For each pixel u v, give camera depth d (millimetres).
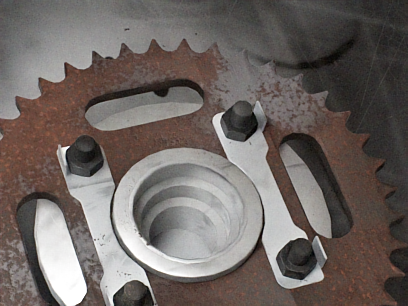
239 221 456
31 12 536
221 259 434
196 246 482
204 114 472
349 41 548
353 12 558
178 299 427
